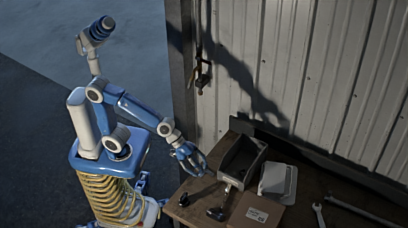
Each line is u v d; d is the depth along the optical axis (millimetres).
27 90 3829
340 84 1731
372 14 1423
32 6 5070
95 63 1882
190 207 1910
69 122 3511
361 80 1652
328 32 1597
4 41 4492
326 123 1919
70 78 3939
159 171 3138
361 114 1757
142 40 4365
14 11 5015
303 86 1856
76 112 1855
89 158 2076
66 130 3443
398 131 1692
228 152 1996
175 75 2160
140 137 2173
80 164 2056
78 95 1876
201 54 1982
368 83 1639
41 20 4778
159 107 3630
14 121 3526
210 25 1943
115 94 1763
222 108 2284
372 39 1499
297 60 1786
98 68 1913
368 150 1866
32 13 4928
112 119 1938
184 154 1820
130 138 2169
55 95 3766
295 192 1936
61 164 3180
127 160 2063
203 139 2566
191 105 2332
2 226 2742
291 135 2083
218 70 2109
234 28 1873
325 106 1855
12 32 4626
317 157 2001
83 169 2072
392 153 1787
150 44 4308
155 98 3713
